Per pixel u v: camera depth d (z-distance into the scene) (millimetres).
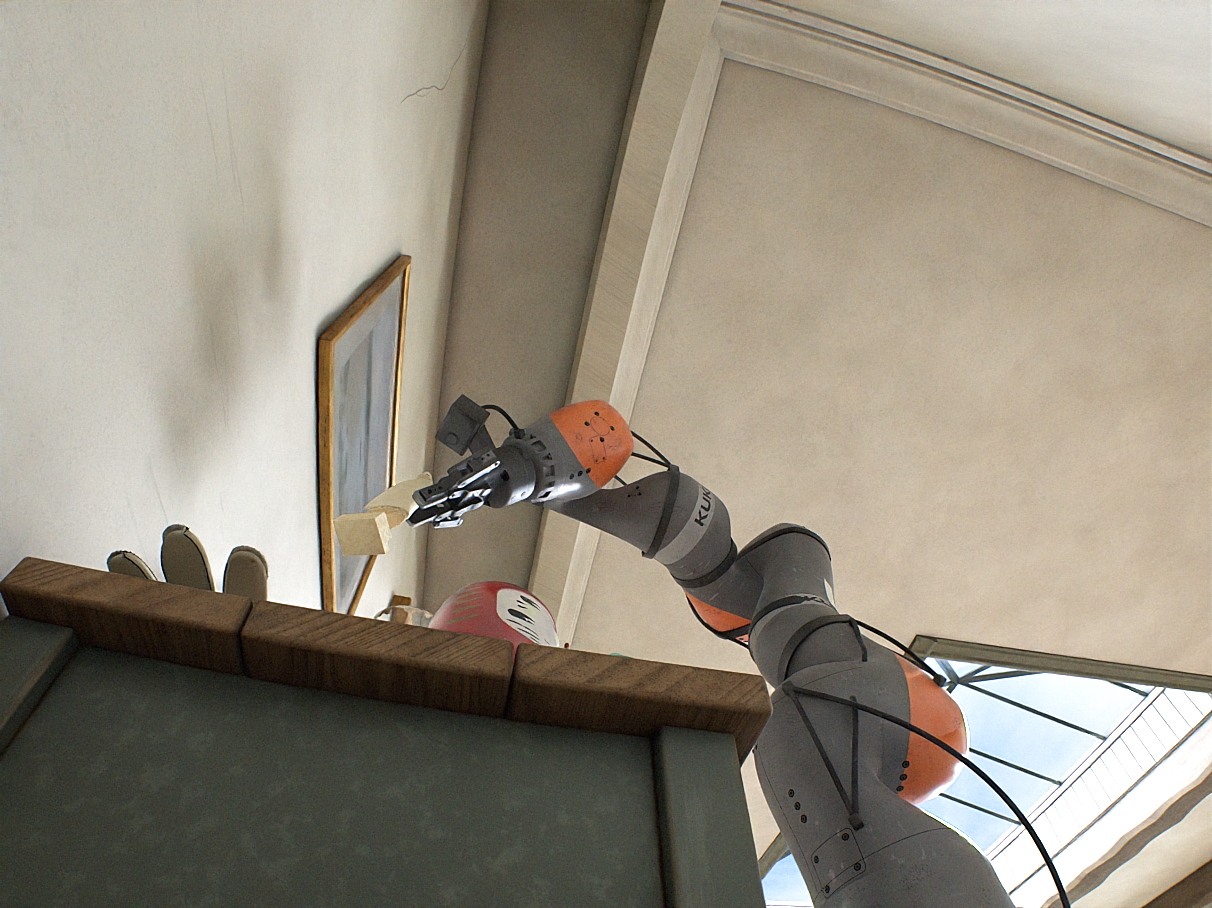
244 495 728
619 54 1696
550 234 1995
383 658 349
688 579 1062
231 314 608
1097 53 973
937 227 1951
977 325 2134
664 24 1289
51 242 341
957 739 677
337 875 281
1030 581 2795
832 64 1660
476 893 289
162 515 545
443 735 355
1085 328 2121
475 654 363
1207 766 3378
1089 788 4141
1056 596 2848
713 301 2116
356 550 717
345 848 292
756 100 1760
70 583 336
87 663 335
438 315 1920
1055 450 2409
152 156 418
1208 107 1063
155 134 414
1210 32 740
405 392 1630
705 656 3046
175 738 315
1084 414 2315
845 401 2313
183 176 465
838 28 1399
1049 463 2443
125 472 474
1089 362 2194
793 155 1846
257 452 746
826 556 1050
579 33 1664
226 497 679
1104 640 3021
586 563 2697
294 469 892
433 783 330
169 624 336
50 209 333
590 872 308
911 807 592
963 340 2167
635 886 307
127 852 263
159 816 281
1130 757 3871
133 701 325
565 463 907
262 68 541
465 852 304
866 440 2402
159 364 495
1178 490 2505
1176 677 3175
